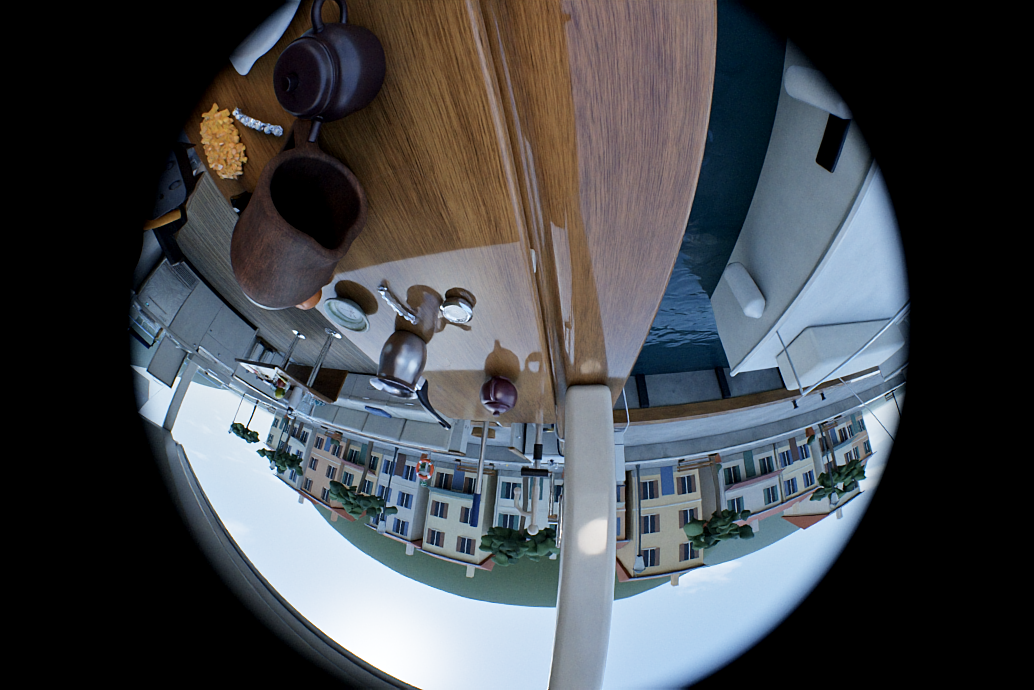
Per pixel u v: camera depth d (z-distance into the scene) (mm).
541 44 139
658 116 177
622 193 257
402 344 399
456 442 2936
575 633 292
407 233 259
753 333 1710
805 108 563
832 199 633
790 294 1192
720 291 2375
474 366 522
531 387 591
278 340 2713
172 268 1065
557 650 270
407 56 113
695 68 125
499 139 175
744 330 1858
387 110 149
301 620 388
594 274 367
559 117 197
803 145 720
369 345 497
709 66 118
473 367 526
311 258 148
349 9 68
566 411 658
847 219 547
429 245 273
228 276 1567
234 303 2007
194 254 1253
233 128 110
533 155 234
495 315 372
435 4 81
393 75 124
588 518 469
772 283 1399
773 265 1358
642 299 399
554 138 216
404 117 156
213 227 1043
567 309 439
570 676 212
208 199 829
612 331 481
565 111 192
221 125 98
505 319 378
